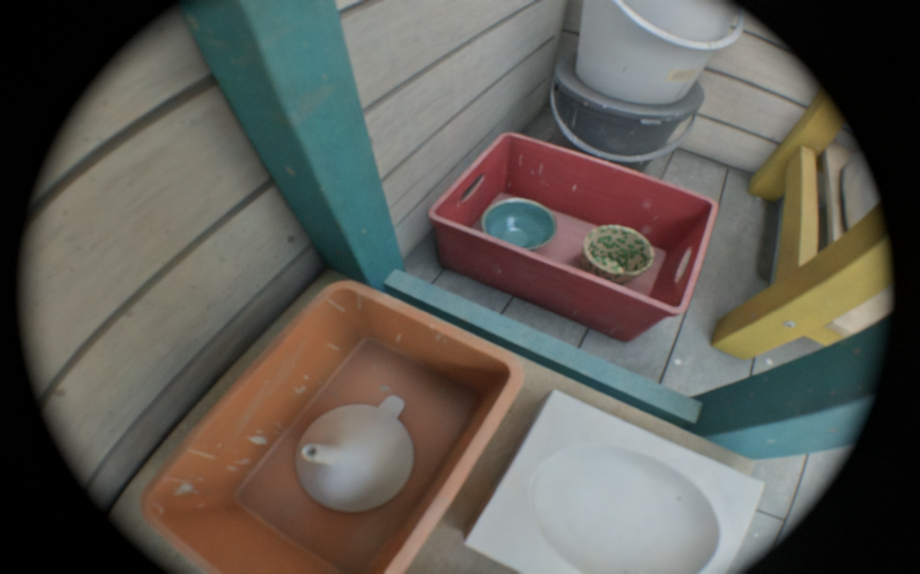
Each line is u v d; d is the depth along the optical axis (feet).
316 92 0.798
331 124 0.894
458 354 1.123
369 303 1.145
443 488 0.835
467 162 2.439
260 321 1.463
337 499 1.048
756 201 2.689
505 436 1.225
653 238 2.365
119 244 0.825
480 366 1.113
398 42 1.288
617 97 1.978
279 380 1.087
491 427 0.909
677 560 0.926
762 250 2.431
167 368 1.146
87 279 0.788
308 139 0.857
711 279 2.304
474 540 0.928
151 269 0.938
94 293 0.820
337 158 0.980
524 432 1.200
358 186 1.126
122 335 0.944
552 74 2.971
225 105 0.883
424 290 1.601
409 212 2.121
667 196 2.052
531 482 1.008
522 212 2.431
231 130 0.938
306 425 1.235
